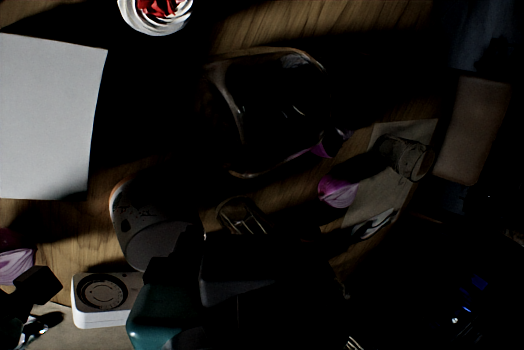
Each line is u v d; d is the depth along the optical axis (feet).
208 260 0.334
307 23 0.971
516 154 11.250
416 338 11.090
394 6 1.137
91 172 0.846
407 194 2.351
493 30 6.673
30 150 0.572
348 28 1.078
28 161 0.581
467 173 2.628
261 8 0.852
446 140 2.659
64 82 0.546
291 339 0.265
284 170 1.331
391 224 2.531
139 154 0.912
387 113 1.539
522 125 7.471
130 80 0.770
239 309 0.284
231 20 0.827
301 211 1.586
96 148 0.818
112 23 0.652
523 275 19.677
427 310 15.562
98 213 0.934
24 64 0.472
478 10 5.671
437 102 1.817
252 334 0.258
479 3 5.544
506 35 7.438
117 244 1.047
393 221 2.509
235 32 0.858
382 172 1.864
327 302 0.341
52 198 0.664
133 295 1.022
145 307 0.311
